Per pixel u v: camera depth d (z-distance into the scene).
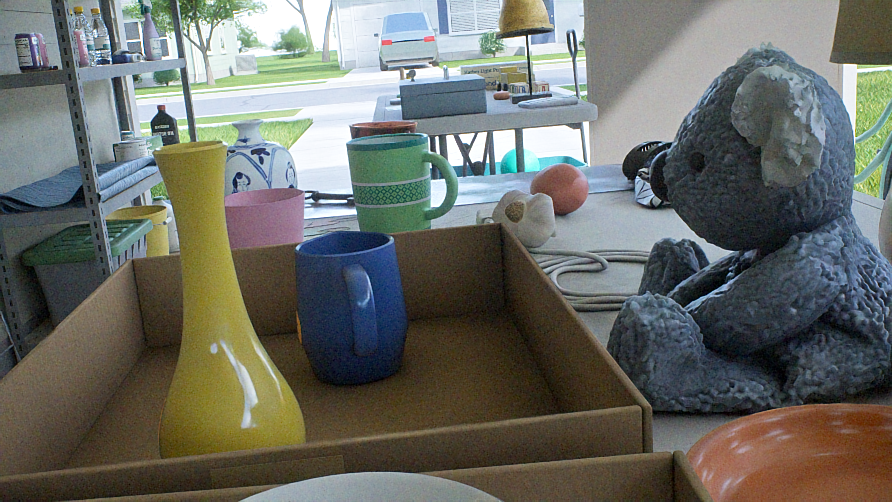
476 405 0.513
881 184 3.211
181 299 0.656
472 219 1.051
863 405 0.419
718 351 0.500
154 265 0.648
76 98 2.676
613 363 0.374
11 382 0.420
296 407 0.415
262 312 0.664
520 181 1.274
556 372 0.498
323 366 0.556
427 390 0.541
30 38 2.771
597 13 2.902
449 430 0.325
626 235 0.911
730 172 0.476
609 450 0.333
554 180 1.000
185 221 0.384
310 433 0.494
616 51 2.903
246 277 0.656
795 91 0.423
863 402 0.488
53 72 2.656
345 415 0.514
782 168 0.447
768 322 0.476
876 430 0.414
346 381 0.555
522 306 0.598
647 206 1.043
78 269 2.902
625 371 0.486
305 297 0.548
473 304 0.678
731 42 2.719
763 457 0.412
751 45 2.692
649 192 1.049
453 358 0.591
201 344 0.392
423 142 0.944
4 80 2.653
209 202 0.383
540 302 0.527
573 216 1.022
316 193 1.246
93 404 0.532
